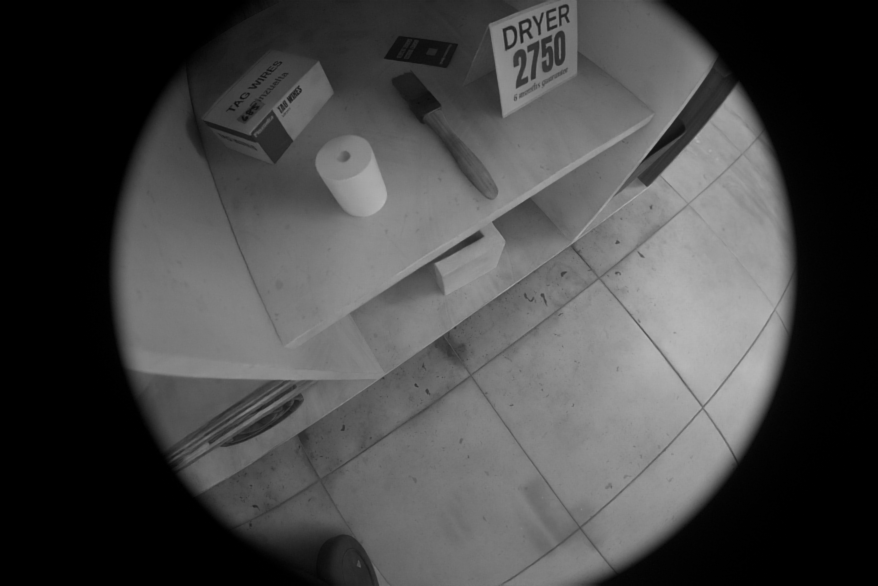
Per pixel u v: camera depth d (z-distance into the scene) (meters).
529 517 0.569
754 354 0.667
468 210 0.287
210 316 0.174
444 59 0.360
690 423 0.621
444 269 0.501
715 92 0.444
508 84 0.302
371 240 0.277
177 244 0.179
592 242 0.775
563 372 0.669
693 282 0.736
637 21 0.280
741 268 0.747
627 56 0.319
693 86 0.275
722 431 0.609
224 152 0.318
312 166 0.307
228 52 0.390
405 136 0.318
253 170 0.307
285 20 0.411
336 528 0.562
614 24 0.306
